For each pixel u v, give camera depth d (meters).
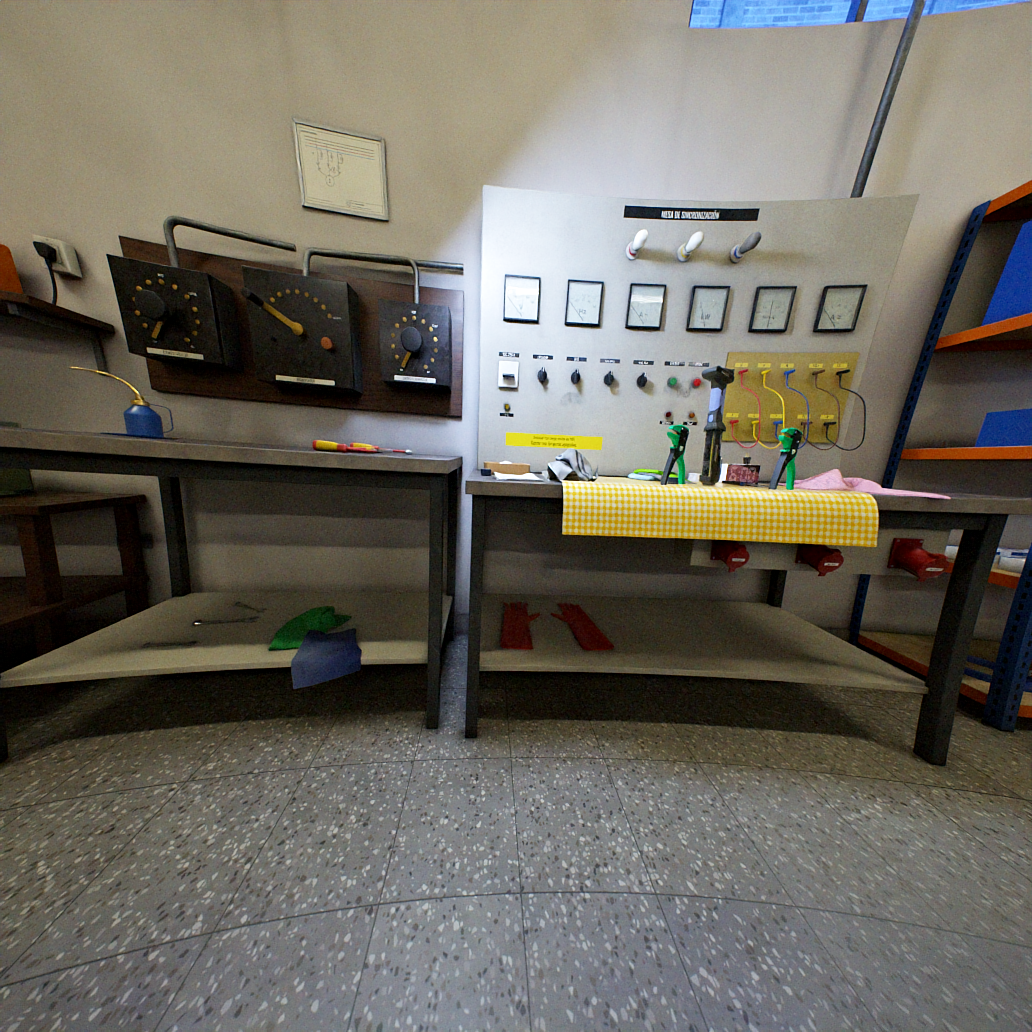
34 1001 0.698
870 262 1.397
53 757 1.114
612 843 0.880
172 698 1.307
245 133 1.379
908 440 1.729
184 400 1.502
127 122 1.364
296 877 0.804
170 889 0.803
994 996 0.772
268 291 1.335
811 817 1.006
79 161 1.375
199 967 0.702
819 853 0.927
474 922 0.738
